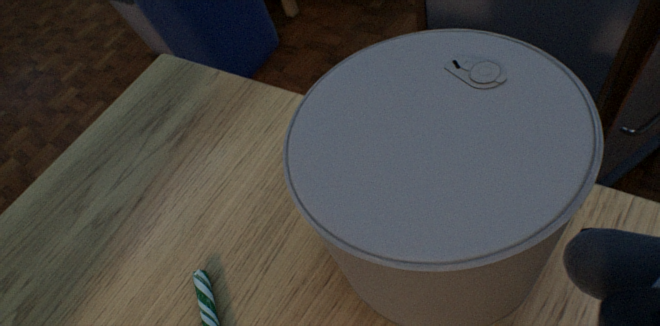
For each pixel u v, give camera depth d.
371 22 1.604
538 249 0.137
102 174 0.394
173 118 0.409
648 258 0.108
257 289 0.273
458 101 0.165
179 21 1.407
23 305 0.330
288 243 0.285
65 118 1.921
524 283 0.171
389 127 0.168
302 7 1.819
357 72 0.193
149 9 1.466
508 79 0.163
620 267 0.111
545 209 0.130
